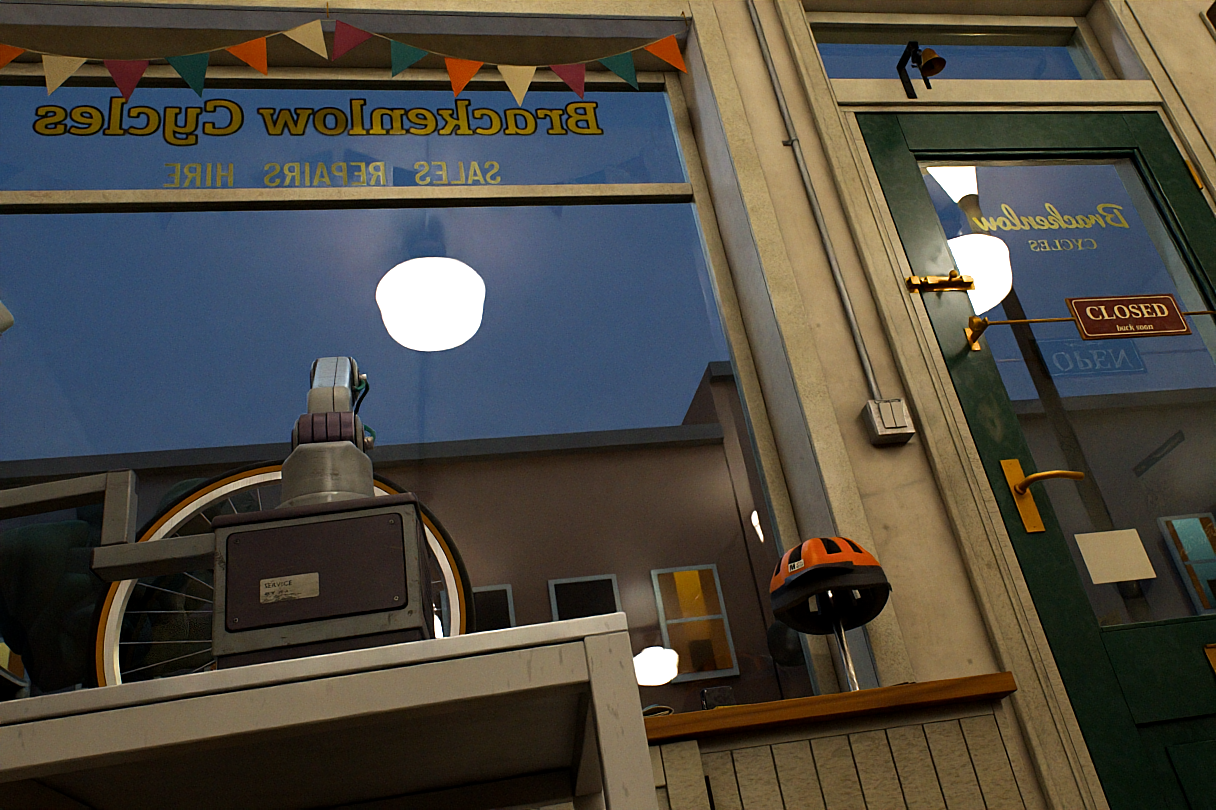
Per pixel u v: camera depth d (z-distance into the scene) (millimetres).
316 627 1027
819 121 2757
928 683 1583
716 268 2709
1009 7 3295
